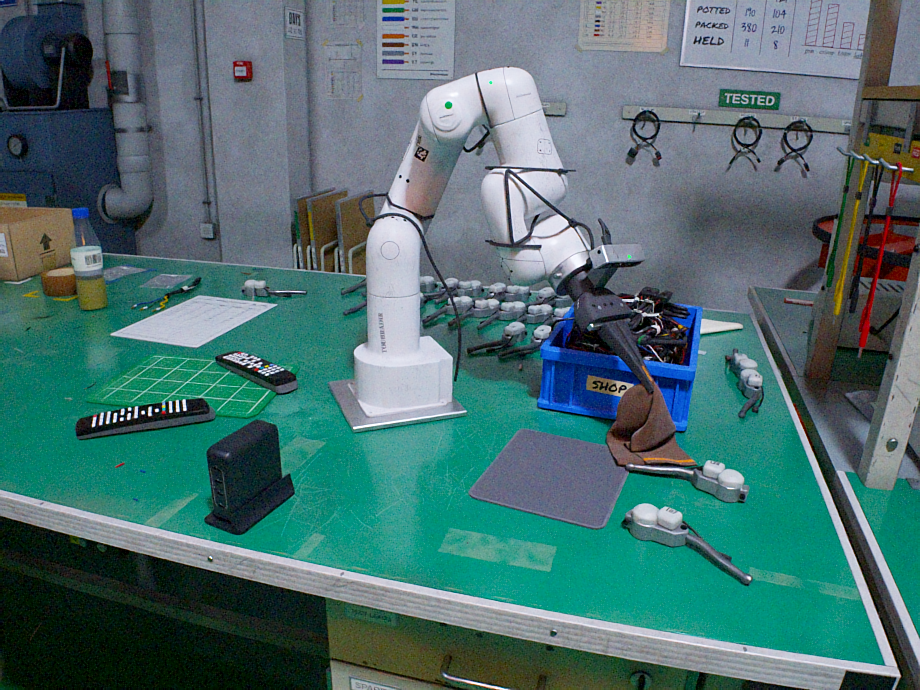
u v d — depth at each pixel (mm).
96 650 1617
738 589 702
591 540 781
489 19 3369
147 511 808
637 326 1189
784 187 3277
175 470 898
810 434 1088
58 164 3617
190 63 3856
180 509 815
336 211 3350
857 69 3004
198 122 3947
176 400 1039
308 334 1405
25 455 917
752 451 983
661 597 691
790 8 2994
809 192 3254
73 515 795
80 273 1487
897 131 933
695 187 3390
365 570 723
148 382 1153
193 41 3782
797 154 3152
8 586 1808
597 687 748
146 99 3878
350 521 805
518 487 879
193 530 777
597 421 1066
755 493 877
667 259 3547
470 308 1537
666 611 671
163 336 1370
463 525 804
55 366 1216
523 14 3320
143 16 3830
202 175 4081
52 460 908
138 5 3815
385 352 1046
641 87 3296
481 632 763
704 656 631
